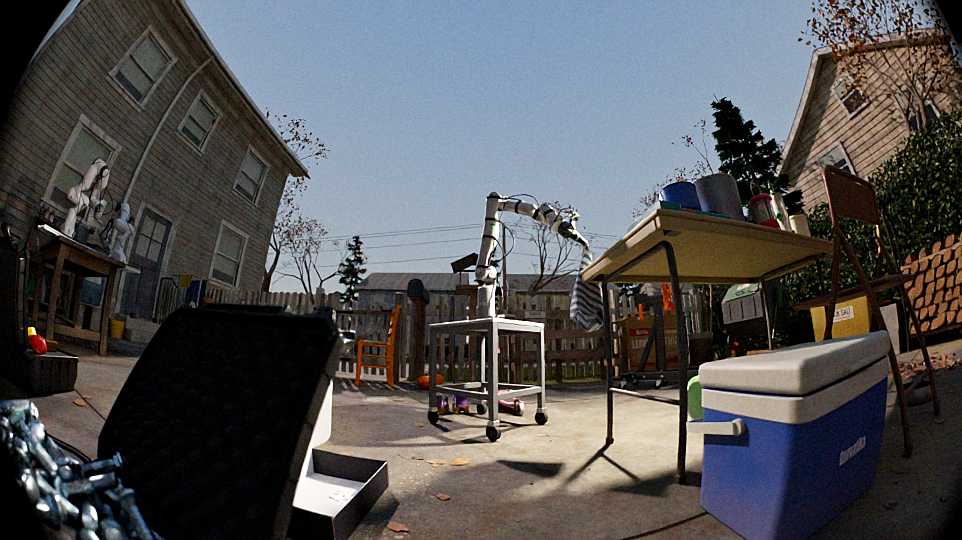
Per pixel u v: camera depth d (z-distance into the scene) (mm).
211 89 3752
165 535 92
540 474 755
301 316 344
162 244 3312
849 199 439
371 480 532
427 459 876
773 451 265
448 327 1448
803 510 186
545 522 482
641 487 580
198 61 3039
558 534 431
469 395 1263
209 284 4721
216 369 299
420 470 772
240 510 169
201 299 3302
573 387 2894
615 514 476
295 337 354
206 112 3919
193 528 125
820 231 1884
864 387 212
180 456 184
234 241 5672
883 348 218
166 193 3253
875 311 316
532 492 636
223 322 357
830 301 468
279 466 211
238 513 165
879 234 420
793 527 182
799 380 247
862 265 1351
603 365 3486
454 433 1235
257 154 6007
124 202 2204
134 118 2014
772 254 901
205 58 3070
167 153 3071
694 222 669
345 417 1343
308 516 333
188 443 199
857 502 149
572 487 646
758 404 321
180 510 138
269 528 147
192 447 200
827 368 235
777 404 279
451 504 569
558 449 981
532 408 1855
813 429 219
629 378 2413
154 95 2293
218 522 148
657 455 776
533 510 540
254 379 292
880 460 184
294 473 201
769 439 280
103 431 138
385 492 596
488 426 1156
